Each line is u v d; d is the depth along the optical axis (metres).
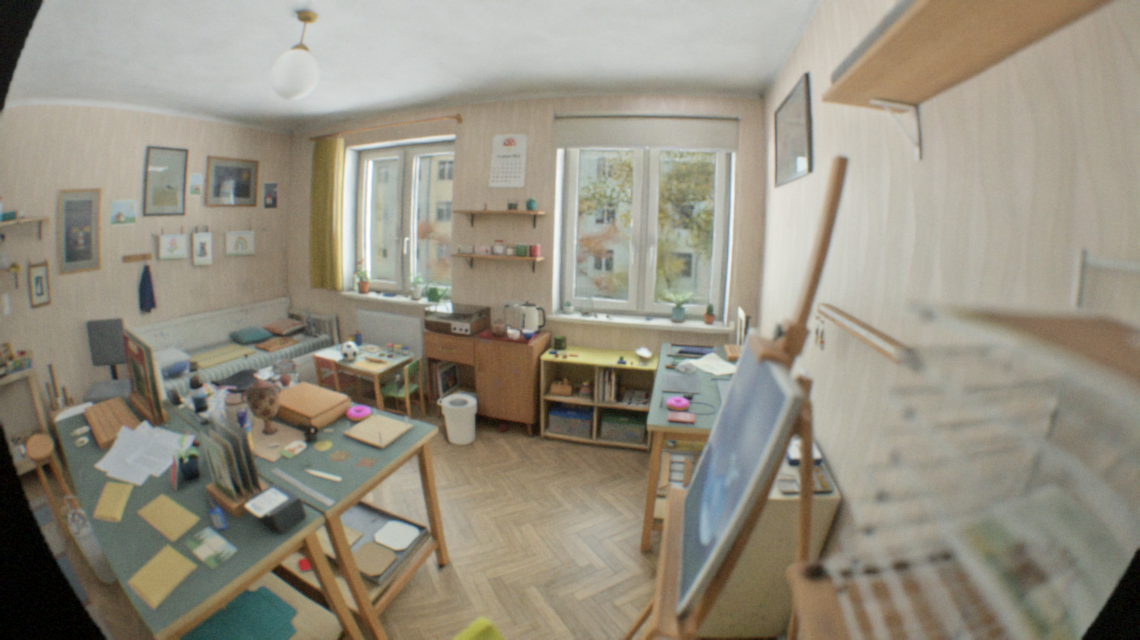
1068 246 0.305
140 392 1.042
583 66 2.445
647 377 3.020
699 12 1.642
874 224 1.029
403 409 3.122
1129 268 0.167
